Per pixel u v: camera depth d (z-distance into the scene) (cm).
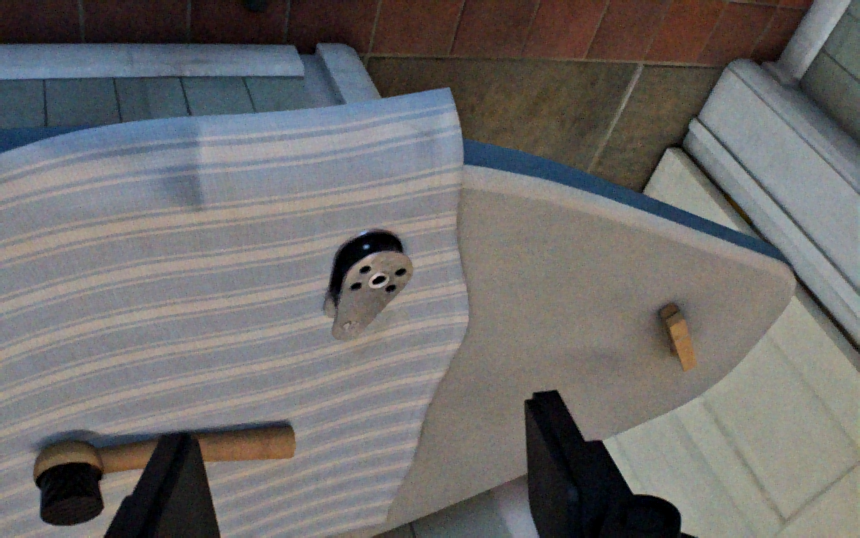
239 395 34.2
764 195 158.2
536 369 43.7
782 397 155.8
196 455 15.4
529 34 137.8
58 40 105.4
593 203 33.7
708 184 171.0
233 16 113.3
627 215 35.5
